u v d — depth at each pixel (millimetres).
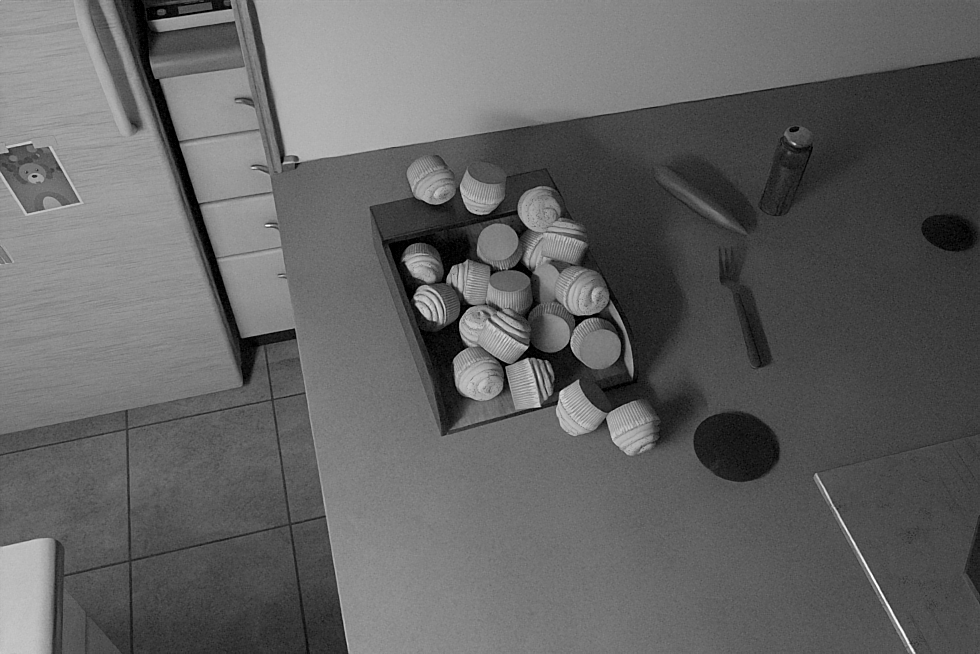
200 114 1606
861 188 1395
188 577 1864
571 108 1466
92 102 1446
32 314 1761
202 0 1532
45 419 2012
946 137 1475
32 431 2074
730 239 1321
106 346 1884
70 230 1629
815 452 1098
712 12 1390
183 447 2056
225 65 1511
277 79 1284
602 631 956
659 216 1348
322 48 1265
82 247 1666
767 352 1192
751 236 1325
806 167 1423
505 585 986
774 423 1123
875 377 1170
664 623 963
